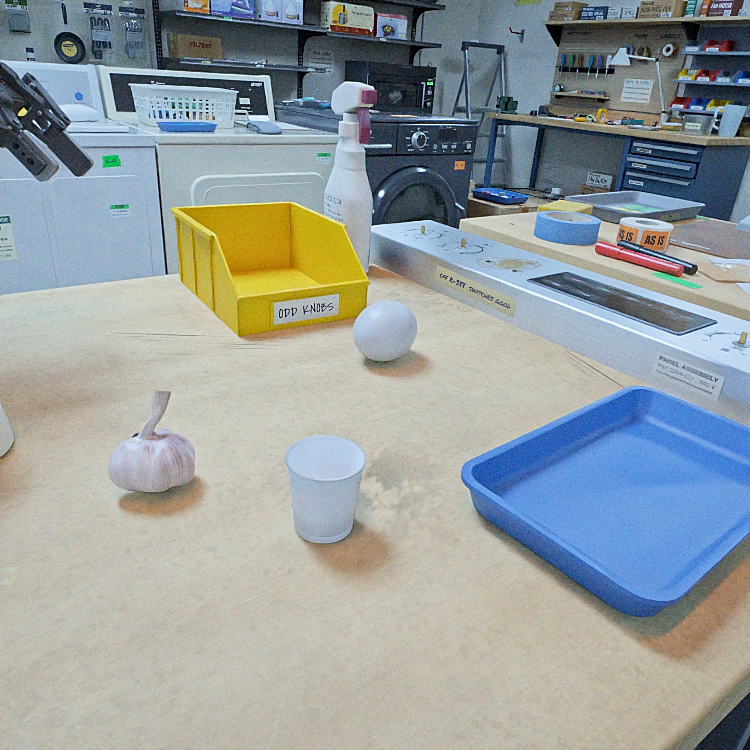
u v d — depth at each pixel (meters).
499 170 6.416
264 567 0.377
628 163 4.463
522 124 5.197
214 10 4.417
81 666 0.308
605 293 0.757
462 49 5.779
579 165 5.637
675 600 0.335
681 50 4.689
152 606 0.345
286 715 0.292
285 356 0.655
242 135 2.170
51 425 0.505
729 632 0.354
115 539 0.391
